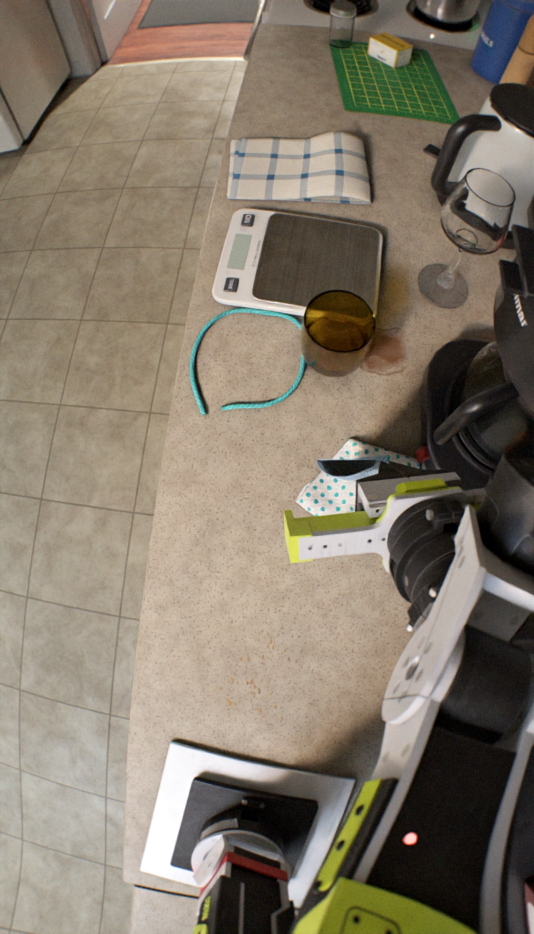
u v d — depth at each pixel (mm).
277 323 630
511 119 460
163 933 435
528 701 191
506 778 163
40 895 1164
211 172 1820
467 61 798
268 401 601
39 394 1606
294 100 747
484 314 627
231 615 546
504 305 350
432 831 147
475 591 193
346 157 668
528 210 298
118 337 1645
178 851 450
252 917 250
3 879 1178
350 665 528
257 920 248
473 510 252
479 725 180
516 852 262
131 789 494
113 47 2115
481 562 201
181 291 1680
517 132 469
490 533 234
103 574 1456
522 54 646
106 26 1953
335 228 645
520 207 578
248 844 392
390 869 135
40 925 1141
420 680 193
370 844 141
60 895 1164
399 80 765
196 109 1940
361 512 355
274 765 500
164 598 553
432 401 557
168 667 533
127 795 492
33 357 1641
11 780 1279
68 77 2091
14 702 1356
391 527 334
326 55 794
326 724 511
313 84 762
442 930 121
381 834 144
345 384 608
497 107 464
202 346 626
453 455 541
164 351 1625
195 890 451
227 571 558
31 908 1154
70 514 1503
